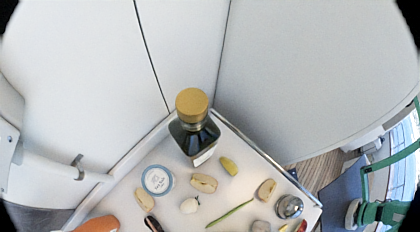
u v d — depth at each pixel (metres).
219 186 0.361
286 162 0.491
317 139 0.297
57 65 0.080
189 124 0.152
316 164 1.285
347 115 0.189
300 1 0.133
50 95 0.088
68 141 0.144
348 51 0.124
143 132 0.326
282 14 0.175
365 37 0.080
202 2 0.184
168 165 0.378
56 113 0.106
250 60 0.310
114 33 0.122
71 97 0.120
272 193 0.346
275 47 0.238
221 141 0.418
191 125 0.153
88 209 0.257
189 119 0.139
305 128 0.312
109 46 0.128
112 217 0.270
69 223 0.186
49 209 0.115
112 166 0.294
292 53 0.218
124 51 0.152
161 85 0.269
